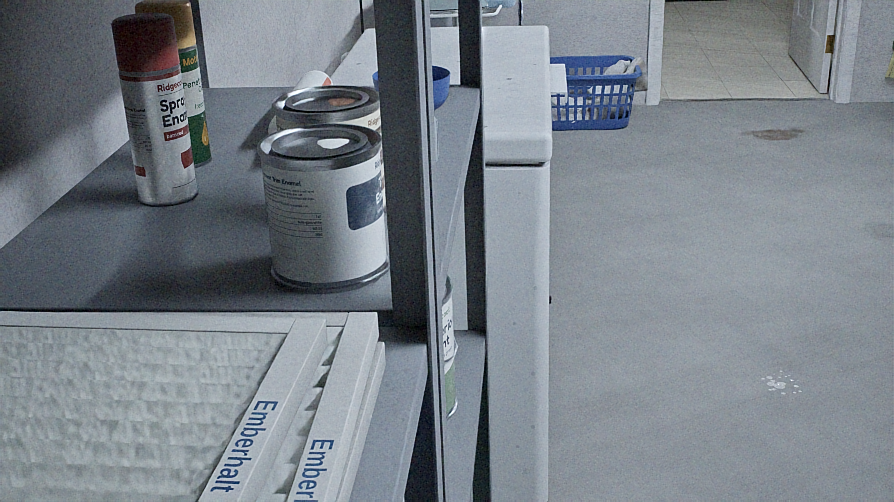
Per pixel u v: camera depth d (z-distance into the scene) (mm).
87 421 631
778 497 2219
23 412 656
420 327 856
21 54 1126
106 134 1348
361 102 1036
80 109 1271
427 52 796
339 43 2907
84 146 1282
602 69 4855
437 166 1226
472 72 1564
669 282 3201
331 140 939
